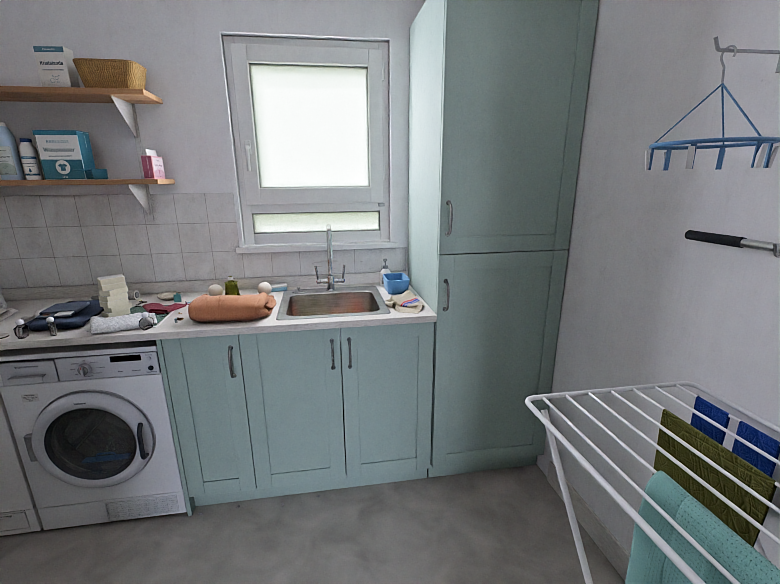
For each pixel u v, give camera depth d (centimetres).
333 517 185.9
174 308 185.9
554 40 154.9
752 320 104.9
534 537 174.5
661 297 132.6
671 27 123.7
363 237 228.7
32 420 164.4
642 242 139.1
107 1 177.7
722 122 100.2
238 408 176.1
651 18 130.7
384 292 211.6
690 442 98.8
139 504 182.2
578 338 177.0
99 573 160.7
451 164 161.2
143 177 198.0
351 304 214.8
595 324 165.4
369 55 201.8
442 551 168.4
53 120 186.8
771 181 98.9
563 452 193.2
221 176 204.4
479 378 192.1
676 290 126.8
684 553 75.5
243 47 192.6
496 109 158.7
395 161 215.5
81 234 201.1
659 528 81.0
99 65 166.7
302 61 198.0
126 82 170.7
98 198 197.9
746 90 103.4
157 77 188.4
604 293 159.2
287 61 197.0
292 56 196.8
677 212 125.0
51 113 186.0
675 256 126.5
